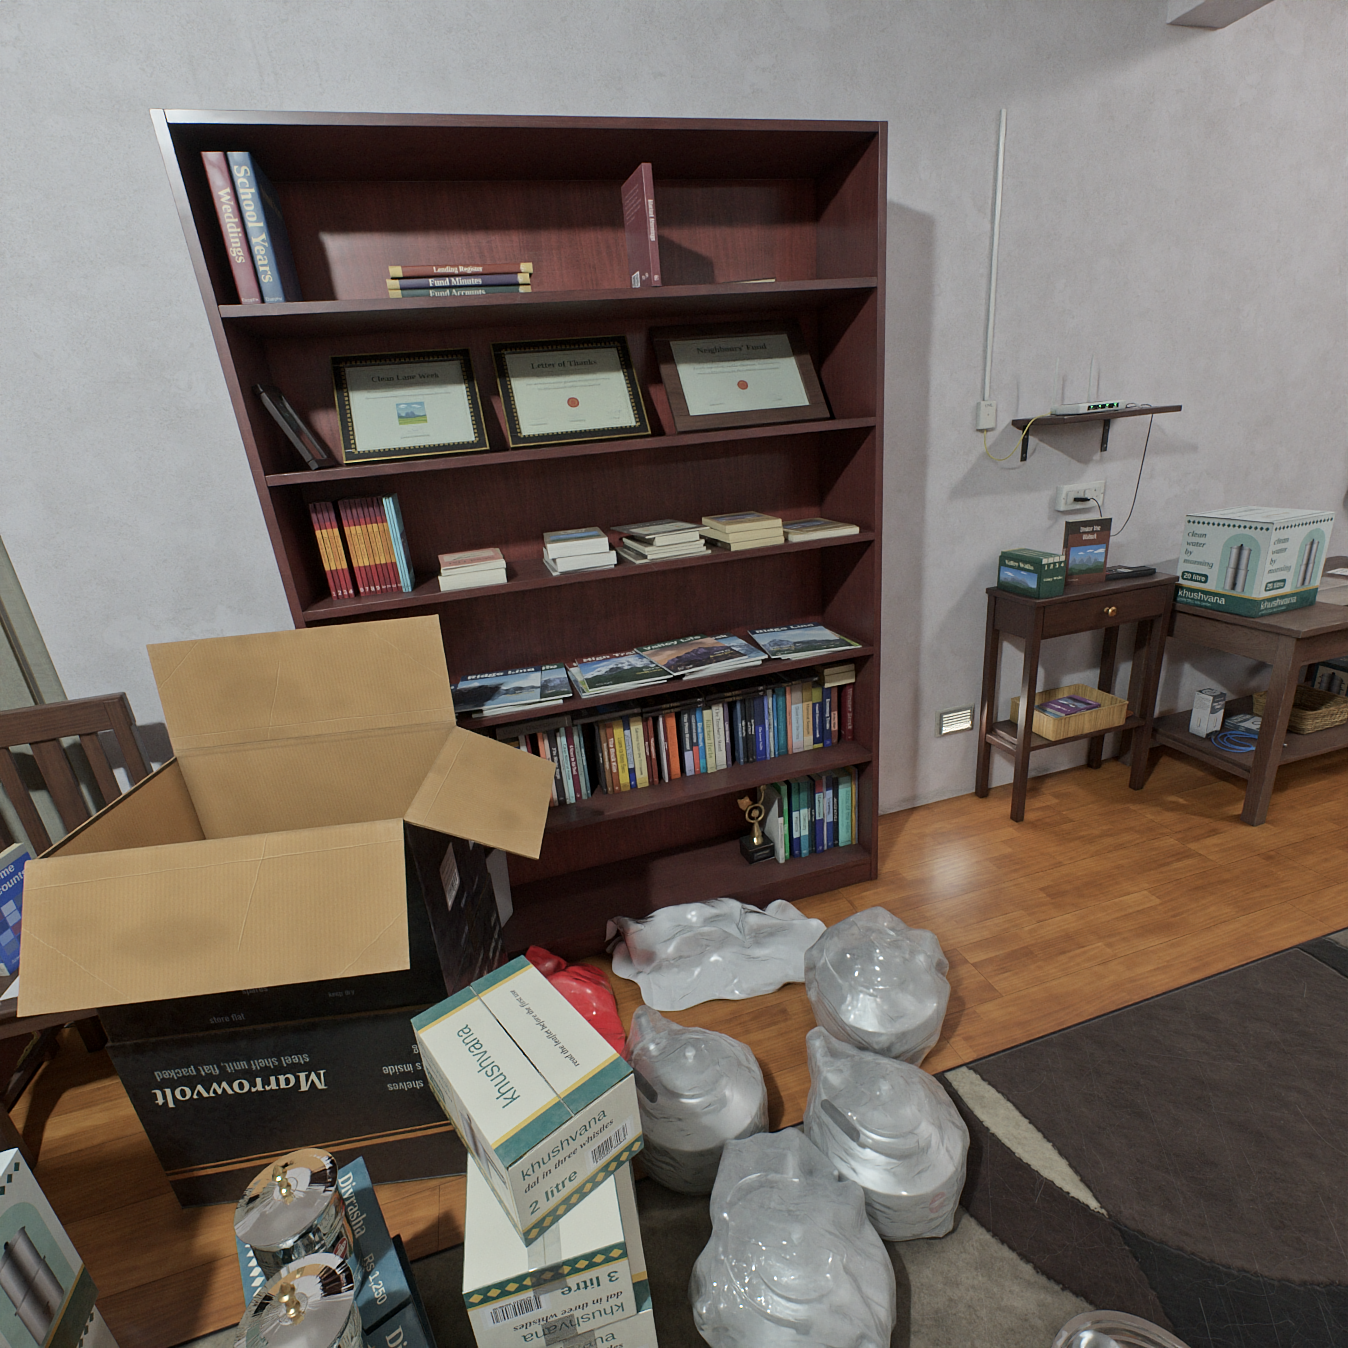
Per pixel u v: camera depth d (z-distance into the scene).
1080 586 2.397
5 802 1.888
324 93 1.585
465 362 1.774
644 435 1.813
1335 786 2.609
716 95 1.804
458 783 1.411
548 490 1.964
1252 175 2.310
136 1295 1.345
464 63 1.639
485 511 1.934
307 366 1.715
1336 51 2.259
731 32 1.771
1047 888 2.215
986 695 2.601
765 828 2.381
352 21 1.561
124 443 1.676
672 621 2.188
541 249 1.780
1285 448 2.709
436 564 1.940
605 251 1.823
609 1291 0.947
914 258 2.077
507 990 1.153
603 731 2.007
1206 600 2.429
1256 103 2.236
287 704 1.595
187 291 1.623
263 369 1.637
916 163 1.996
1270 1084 1.535
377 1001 1.355
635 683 1.893
